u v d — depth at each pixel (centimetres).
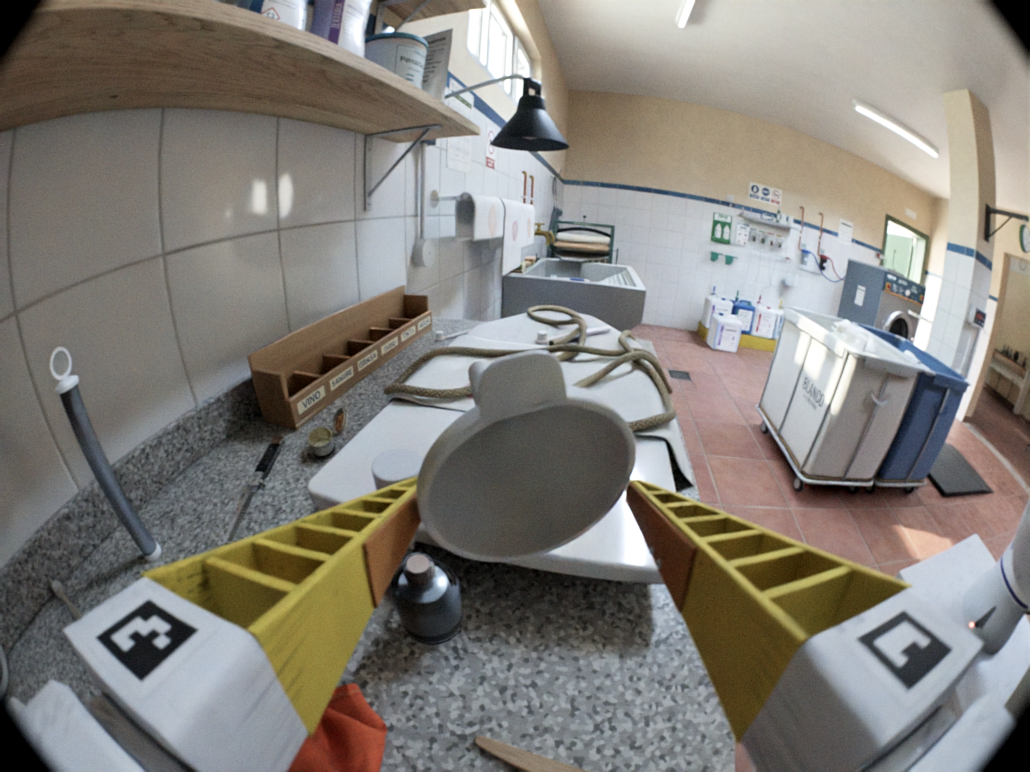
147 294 25.8
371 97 37.1
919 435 114.5
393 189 73.0
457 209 94.3
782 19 100.9
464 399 40.7
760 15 107.4
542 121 56.5
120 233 20.2
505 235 126.8
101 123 12.2
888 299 236.0
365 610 6.7
